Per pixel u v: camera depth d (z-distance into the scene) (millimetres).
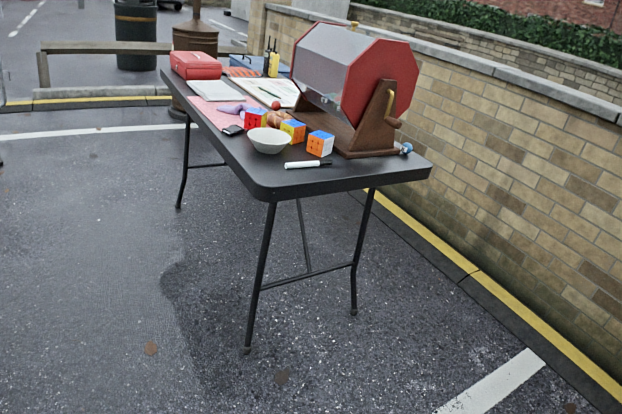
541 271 1674
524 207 1712
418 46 2086
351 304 1530
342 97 1001
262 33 3762
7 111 2765
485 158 1858
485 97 1807
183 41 2867
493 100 1772
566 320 1589
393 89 1039
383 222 2232
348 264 1408
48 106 2943
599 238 1433
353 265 1433
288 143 1105
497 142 1788
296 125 1088
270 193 862
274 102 1343
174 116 3173
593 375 1361
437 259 1953
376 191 2482
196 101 1301
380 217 2263
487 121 1818
